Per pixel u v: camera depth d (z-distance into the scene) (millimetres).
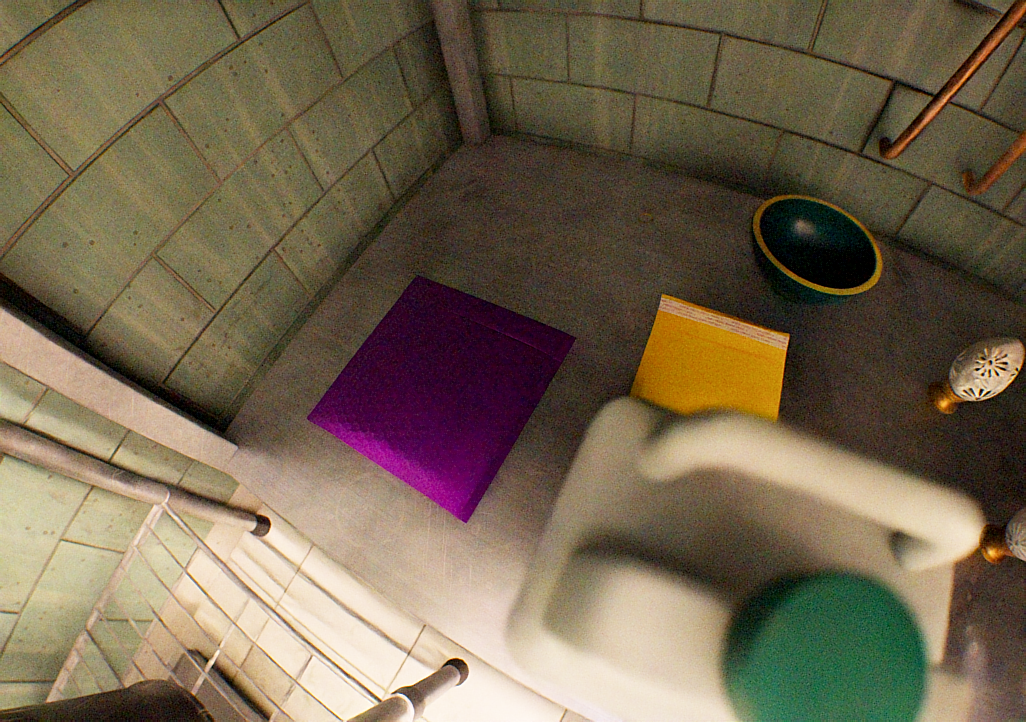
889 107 344
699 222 506
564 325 461
